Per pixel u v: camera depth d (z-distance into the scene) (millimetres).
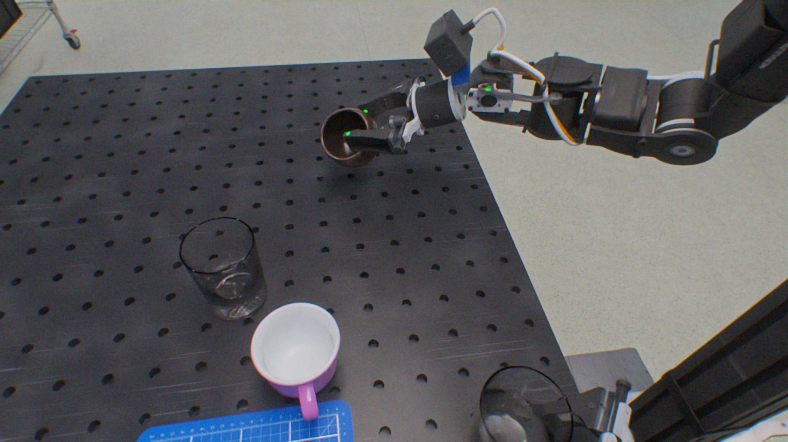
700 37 2790
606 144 489
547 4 3056
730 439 298
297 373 494
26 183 687
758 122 2166
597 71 483
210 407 471
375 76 941
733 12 371
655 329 1371
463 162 760
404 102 625
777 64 341
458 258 619
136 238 622
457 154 774
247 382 491
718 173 1892
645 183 1831
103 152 743
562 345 1323
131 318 538
